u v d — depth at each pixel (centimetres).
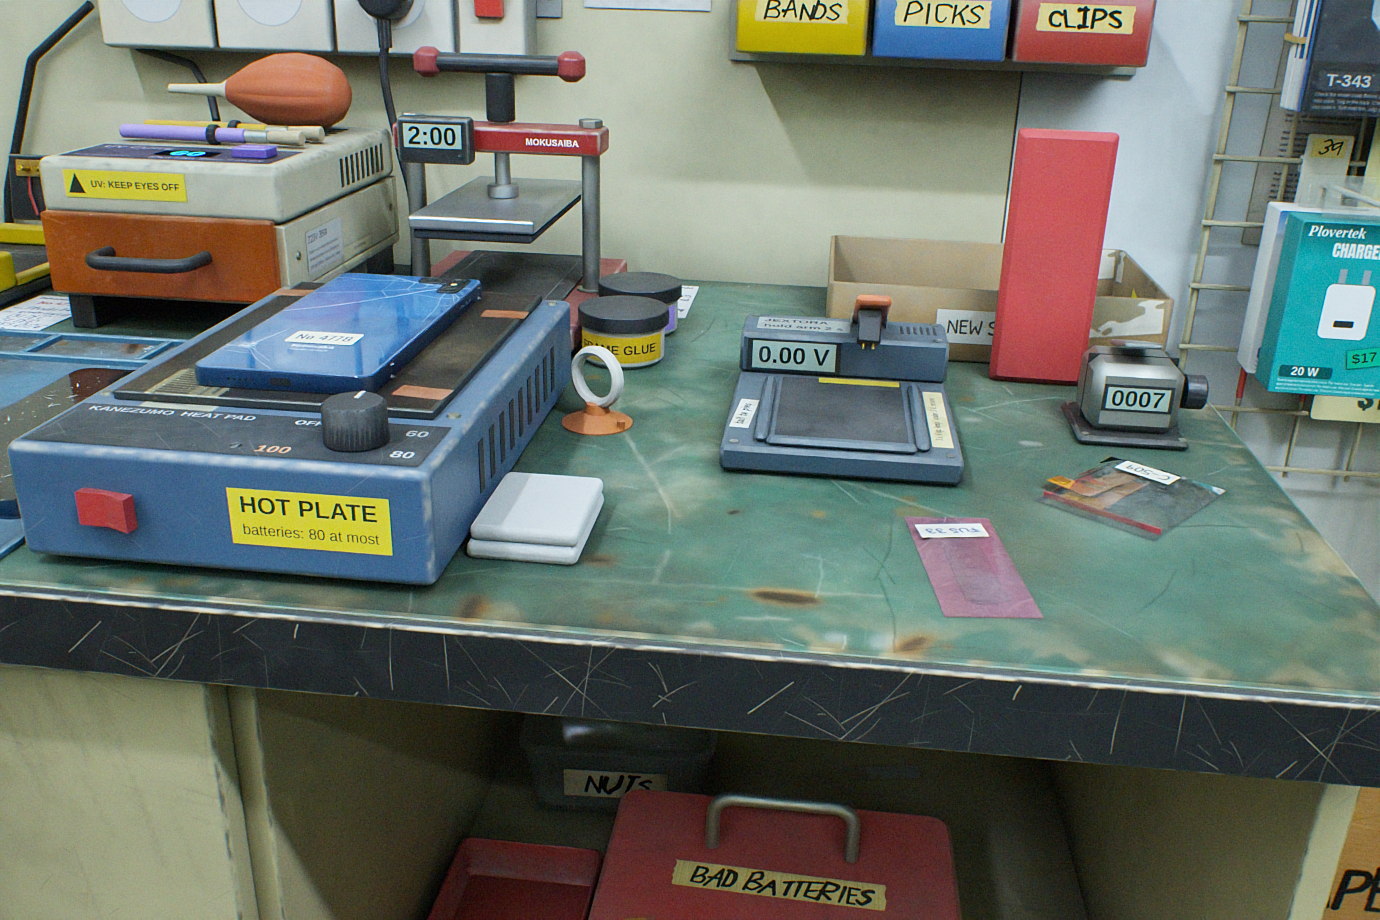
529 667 41.9
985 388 67.7
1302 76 75.3
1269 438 90.9
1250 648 42.0
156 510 43.7
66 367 66.0
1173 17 80.9
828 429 56.9
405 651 42.3
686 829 70.9
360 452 43.3
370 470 42.2
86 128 92.5
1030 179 64.4
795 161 87.3
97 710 47.8
